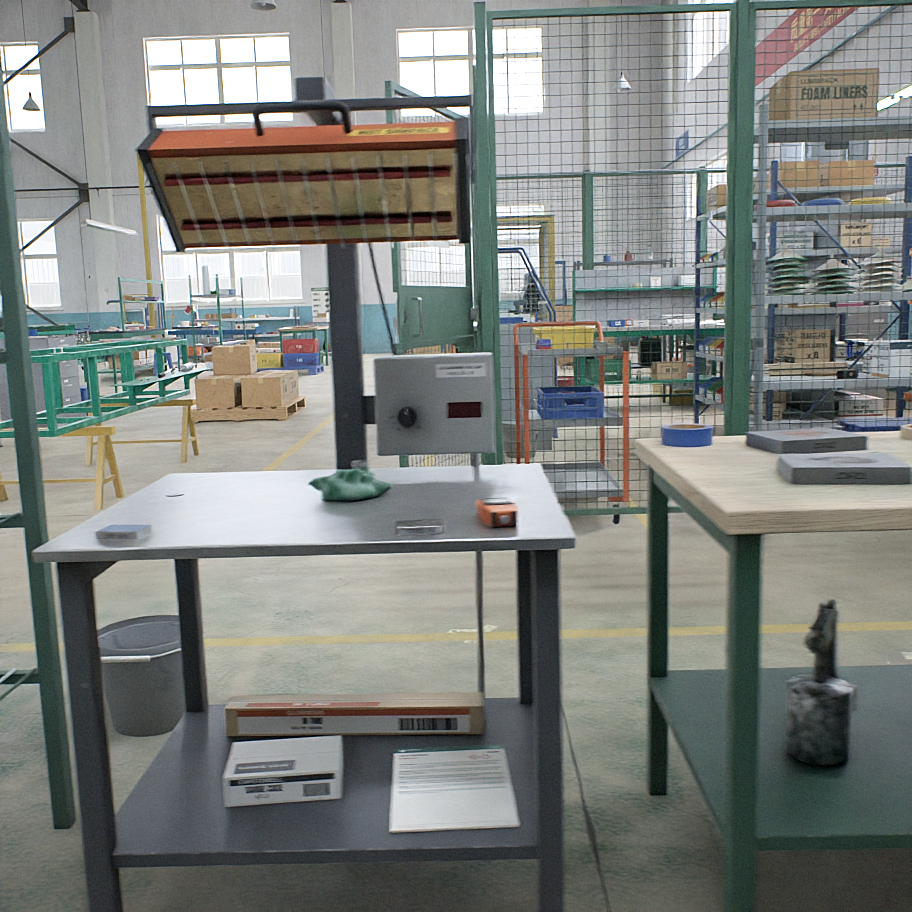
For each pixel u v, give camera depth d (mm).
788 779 1658
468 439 1959
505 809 1638
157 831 1609
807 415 6523
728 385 4485
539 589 1459
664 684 2084
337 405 1992
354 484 1730
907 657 2947
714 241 9849
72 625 1476
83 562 1467
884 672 2113
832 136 4634
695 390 8135
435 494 1760
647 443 2035
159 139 1557
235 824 1623
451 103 1596
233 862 1544
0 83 1880
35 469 1985
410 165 1546
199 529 1532
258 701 1982
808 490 1494
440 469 2029
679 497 1797
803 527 1368
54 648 2051
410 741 1914
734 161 4330
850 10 11716
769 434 1915
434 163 1543
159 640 2753
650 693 2134
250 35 23004
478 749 1862
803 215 4500
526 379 4643
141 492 1868
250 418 9868
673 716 1922
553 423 4700
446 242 5138
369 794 1710
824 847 1486
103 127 23036
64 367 10045
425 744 1899
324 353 20796
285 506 1693
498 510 1483
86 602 1474
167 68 23146
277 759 1734
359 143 1510
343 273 1950
